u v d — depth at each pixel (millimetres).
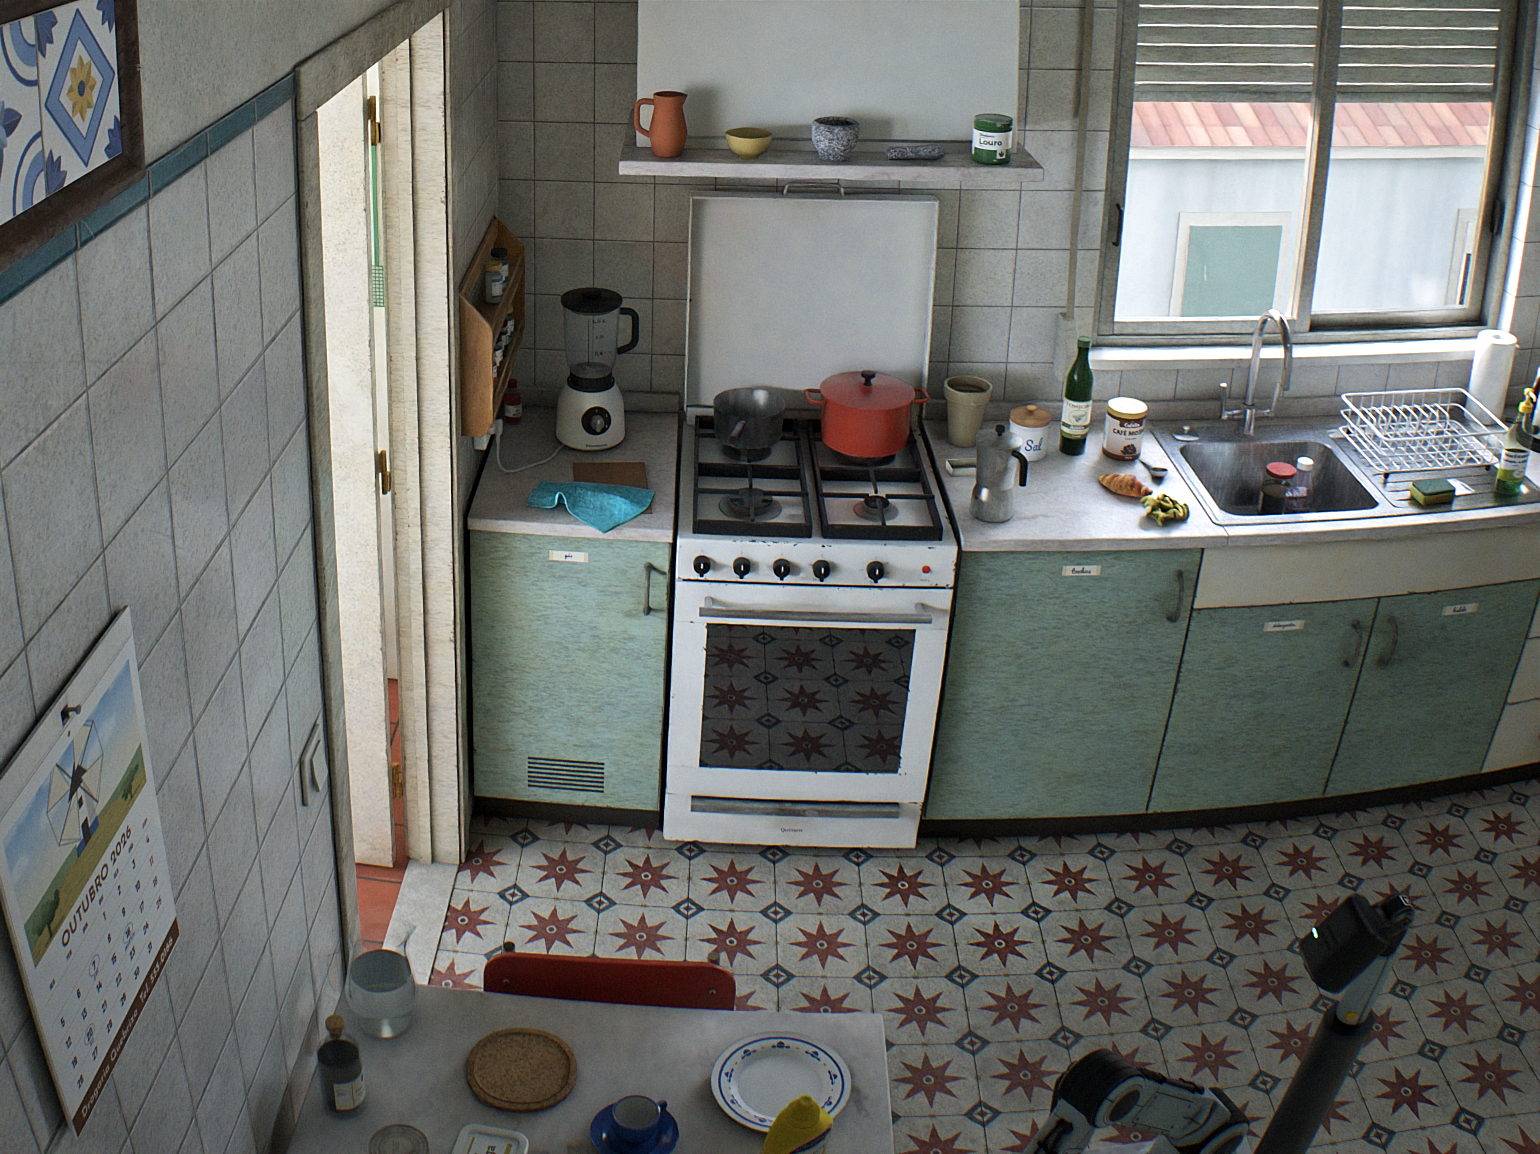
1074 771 2731
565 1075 1524
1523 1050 1782
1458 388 2900
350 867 1840
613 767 2911
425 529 2760
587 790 2930
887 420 2993
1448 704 2558
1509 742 2540
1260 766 2656
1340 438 2956
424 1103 1486
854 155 2795
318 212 1707
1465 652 2536
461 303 2756
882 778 2765
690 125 2891
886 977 2445
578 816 3018
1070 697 2708
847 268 3189
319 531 1720
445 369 2699
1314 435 2977
